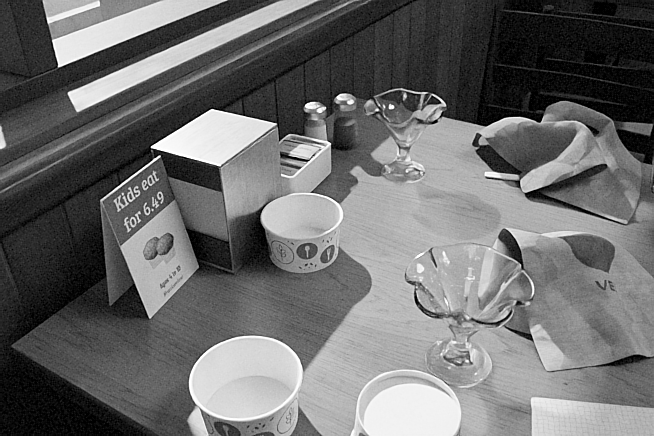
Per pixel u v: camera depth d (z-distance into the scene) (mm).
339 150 1040
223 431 552
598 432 577
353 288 755
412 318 711
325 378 642
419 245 822
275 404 605
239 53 1002
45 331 706
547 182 896
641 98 1282
